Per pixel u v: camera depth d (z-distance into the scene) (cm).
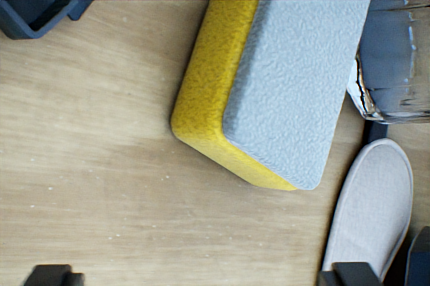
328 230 36.0
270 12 25.1
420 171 44.1
